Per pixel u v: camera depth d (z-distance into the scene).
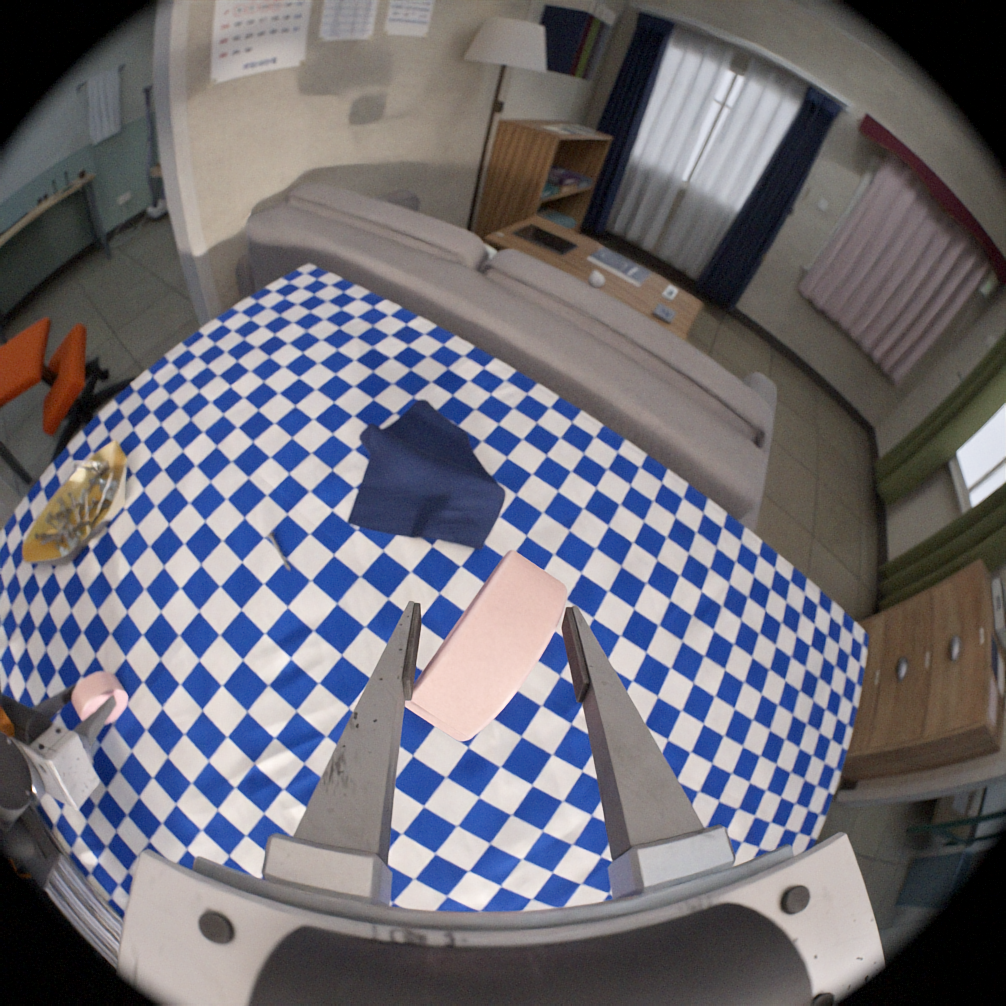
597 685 0.104
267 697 0.338
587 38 0.970
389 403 0.537
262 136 0.713
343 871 0.052
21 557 0.299
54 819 0.155
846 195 1.339
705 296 2.514
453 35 0.821
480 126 1.386
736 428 0.664
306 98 0.710
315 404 0.515
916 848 0.753
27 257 1.195
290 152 0.838
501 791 0.338
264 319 0.580
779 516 1.627
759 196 1.641
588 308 0.682
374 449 0.476
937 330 1.332
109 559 0.351
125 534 0.371
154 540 0.380
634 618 0.454
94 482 0.378
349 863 0.054
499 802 0.332
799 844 0.317
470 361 0.603
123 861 0.178
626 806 0.071
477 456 0.521
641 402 0.636
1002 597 0.555
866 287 1.579
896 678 0.876
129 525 0.378
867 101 0.727
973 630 0.603
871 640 1.122
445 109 1.157
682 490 0.562
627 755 0.084
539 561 0.468
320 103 0.762
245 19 0.323
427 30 0.737
